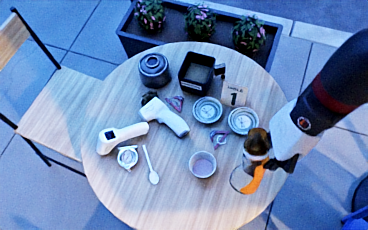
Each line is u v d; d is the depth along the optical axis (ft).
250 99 3.551
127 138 3.281
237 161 3.245
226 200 3.079
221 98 3.490
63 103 4.764
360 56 1.480
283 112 2.126
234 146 3.318
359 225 4.721
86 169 3.306
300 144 1.955
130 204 3.119
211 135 3.367
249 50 5.120
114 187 3.204
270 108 3.487
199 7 5.023
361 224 4.725
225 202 3.072
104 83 3.765
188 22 5.134
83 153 3.387
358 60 1.487
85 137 3.469
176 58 3.861
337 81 1.588
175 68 3.798
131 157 3.256
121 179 3.236
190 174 3.215
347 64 1.529
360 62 1.483
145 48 5.589
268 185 3.118
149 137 3.422
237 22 5.551
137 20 5.773
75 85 4.893
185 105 3.568
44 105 4.768
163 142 3.387
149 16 5.237
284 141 2.058
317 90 1.728
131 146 3.281
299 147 1.977
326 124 1.700
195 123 3.462
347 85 1.560
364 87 1.525
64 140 4.493
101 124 3.527
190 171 3.229
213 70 3.551
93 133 3.484
